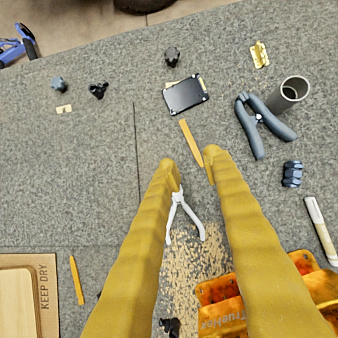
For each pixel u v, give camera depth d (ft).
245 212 0.261
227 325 0.717
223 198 0.313
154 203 0.395
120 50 1.150
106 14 4.183
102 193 1.107
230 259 0.958
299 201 0.909
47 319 1.143
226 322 0.734
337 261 0.824
